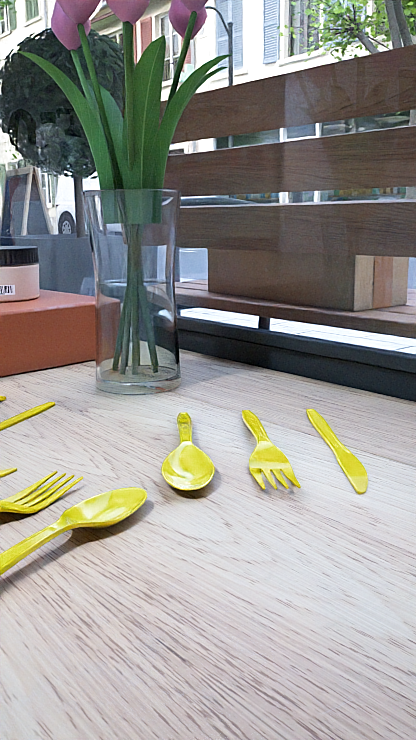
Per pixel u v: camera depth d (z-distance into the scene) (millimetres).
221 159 1244
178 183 1359
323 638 278
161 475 454
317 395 646
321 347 699
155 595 311
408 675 255
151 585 320
